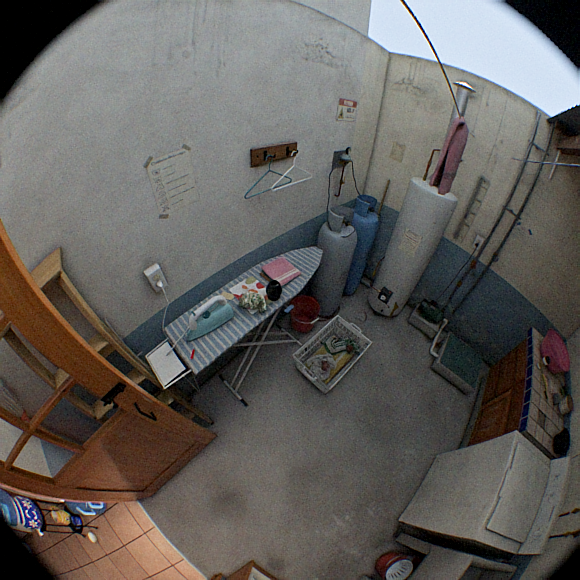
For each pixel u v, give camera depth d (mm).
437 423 1593
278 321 2185
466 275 1681
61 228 420
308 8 380
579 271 773
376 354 2020
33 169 211
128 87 313
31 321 226
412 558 708
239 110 695
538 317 1278
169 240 856
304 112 932
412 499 1158
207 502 1129
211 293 1264
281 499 1217
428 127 1204
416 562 728
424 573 449
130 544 683
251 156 903
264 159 957
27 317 213
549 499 316
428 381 1854
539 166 699
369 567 829
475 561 307
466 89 692
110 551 530
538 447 651
